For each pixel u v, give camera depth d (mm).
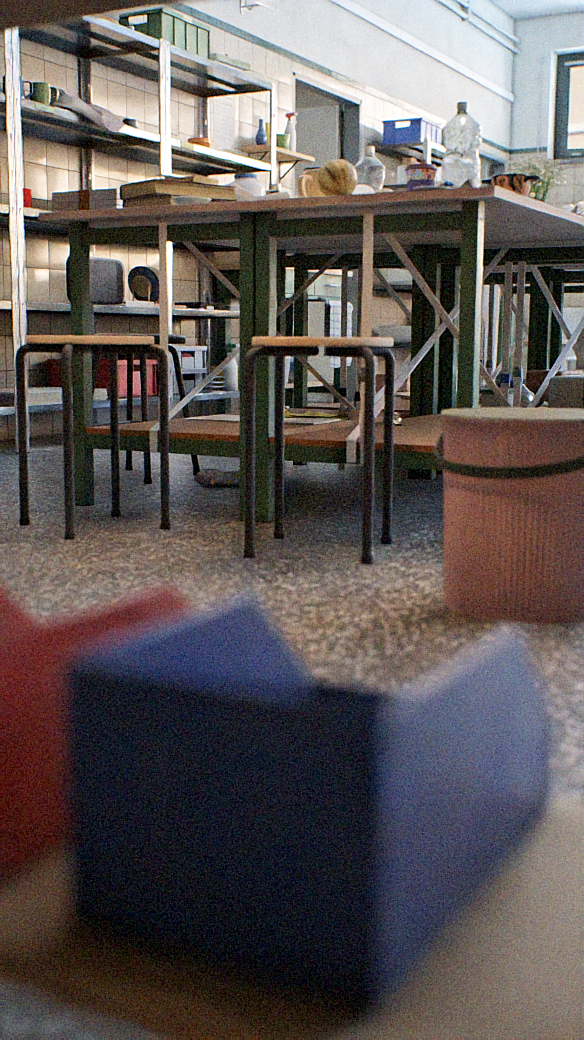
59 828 591
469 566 1966
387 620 1940
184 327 6393
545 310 4895
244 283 2897
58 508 3188
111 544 2638
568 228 3225
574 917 530
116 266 3993
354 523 2962
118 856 502
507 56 10508
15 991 500
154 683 481
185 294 6376
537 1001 462
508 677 561
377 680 1598
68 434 2659
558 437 1871
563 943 507
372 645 1781
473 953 498
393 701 685
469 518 1953
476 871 542
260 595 2123
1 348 5165
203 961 488
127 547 2601
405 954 471
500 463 1897
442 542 2693
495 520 1919
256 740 460
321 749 447
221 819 474
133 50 5345
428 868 486
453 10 9226
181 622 577
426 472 3897
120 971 482
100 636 608
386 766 438
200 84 6131
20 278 4571
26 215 4578
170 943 495
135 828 496
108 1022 477
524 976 480
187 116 6261
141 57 5483
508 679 561
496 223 3101
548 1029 444
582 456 1865
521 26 10558
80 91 5490
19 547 2592
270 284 2871
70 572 2320
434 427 3281
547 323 4899
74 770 508
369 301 2745
